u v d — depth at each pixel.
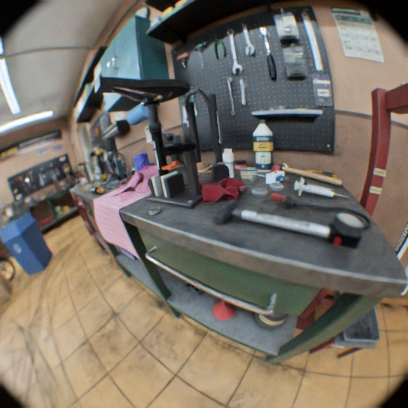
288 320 0.478
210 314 0.599
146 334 0.719
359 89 0.229
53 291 0.944
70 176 2.781
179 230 0.257
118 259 1.042
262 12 0.227
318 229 0.167
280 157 0.609
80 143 2.487
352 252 0.128
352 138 0.357
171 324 0.792
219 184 0.384
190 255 0.286
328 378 0.243
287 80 0.396
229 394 0.352
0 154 1.100
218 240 0.217
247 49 0.384
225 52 0.448
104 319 0.788
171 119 0.849
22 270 1.142
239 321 0.541
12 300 0.611
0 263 1.099
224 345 0.628
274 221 0.211
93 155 1.002
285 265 0.157
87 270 1.295
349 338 0.245
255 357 0.522
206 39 0.437
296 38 0.251
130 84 0.224
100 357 0.505
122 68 0.551
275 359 0.378
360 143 0.340
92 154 0.975
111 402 0.250
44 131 2.033
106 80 0.180
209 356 0.576
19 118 0.930
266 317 0.429
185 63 0.573
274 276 0.176
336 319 0.147
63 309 0.783
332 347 0.379
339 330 0.146
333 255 0.138
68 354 0.438
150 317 0.842
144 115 0.785
